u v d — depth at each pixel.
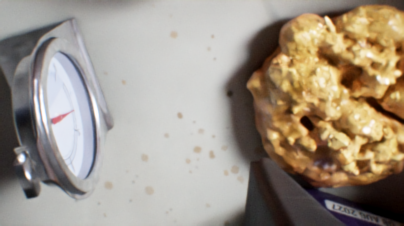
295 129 0.405
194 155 0.427
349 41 0.390
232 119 0.421
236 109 0.419
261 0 0.399
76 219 0.437
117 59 0.406
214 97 0.416
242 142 0.426
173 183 0.432
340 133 0.398
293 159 0.413
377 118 0.403
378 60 0.386
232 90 0.415
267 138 0.412
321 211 0.103
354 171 0.414
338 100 0.397
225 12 0.400
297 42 0.389
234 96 0.416
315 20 0.391
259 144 0.427
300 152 0.411
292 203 0.106
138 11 0.398
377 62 0.387
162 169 0.429
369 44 0.391
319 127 0.402
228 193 0.436
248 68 0.411
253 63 0.410
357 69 0.395
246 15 0.401
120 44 0.403
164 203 0.436
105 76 0.409
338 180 0.419
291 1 0.400
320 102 0.395
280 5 0.400
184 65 0.409
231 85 0.414
